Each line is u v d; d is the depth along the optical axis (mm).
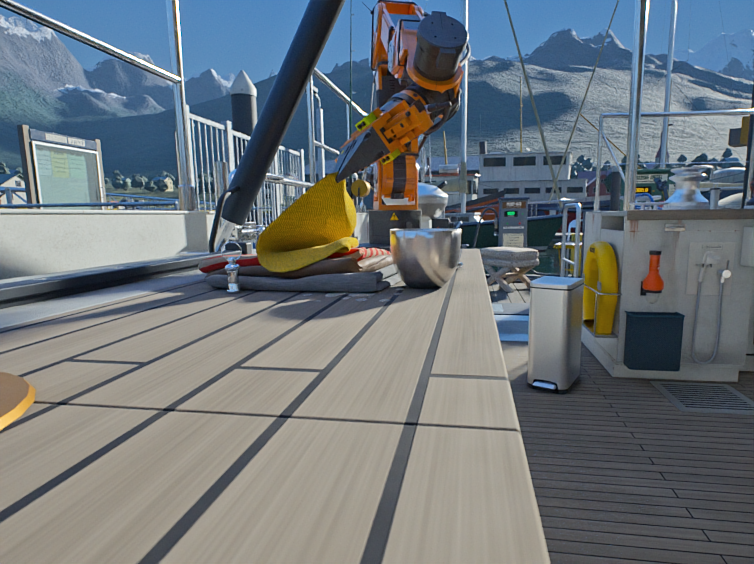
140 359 263
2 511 128
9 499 133
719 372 2555
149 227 979
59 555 111
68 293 485
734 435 1942
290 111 902
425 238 472
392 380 225
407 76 672
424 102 601
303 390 214
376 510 126
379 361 255
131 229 927
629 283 2510
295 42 860
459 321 348
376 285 487
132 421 183
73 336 317
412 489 136
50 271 749
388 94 858
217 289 515
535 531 117
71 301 451
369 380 226
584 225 3321
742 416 2121
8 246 681
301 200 534
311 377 231
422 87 608
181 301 444
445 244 479
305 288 485
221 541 115
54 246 756
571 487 1587
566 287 2319
